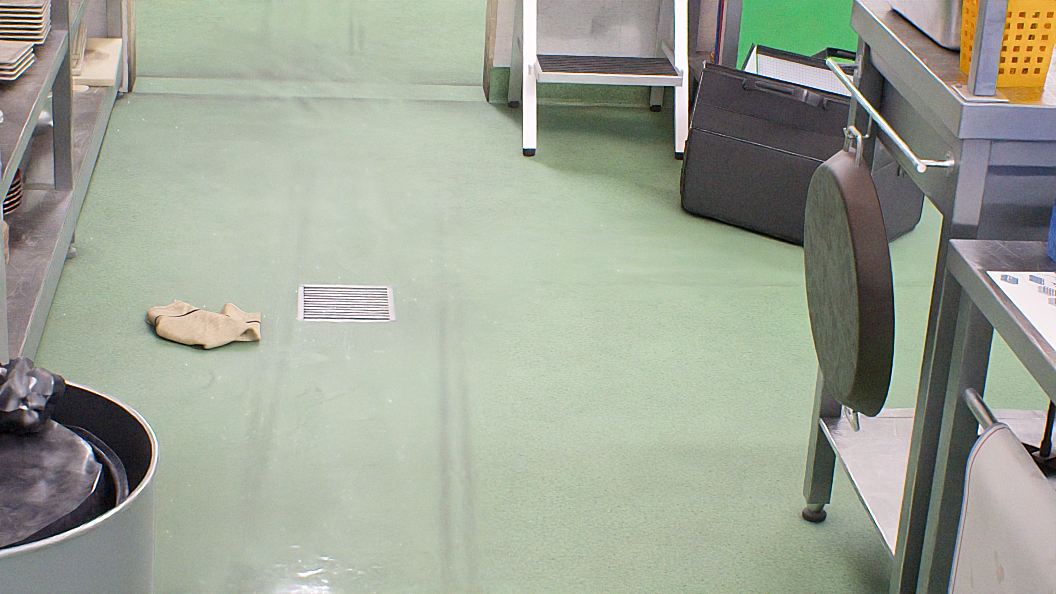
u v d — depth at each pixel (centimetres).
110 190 481.4
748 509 348.6
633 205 492.5
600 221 480.5
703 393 392.4
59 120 427.2
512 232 470.1
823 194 301.5
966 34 277.2
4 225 387.3
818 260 308.9
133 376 384.8
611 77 519.4
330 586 316.7
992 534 250.6
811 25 529.2
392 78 583.6
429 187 496.3
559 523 340.2
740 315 430.6
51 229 410.8
